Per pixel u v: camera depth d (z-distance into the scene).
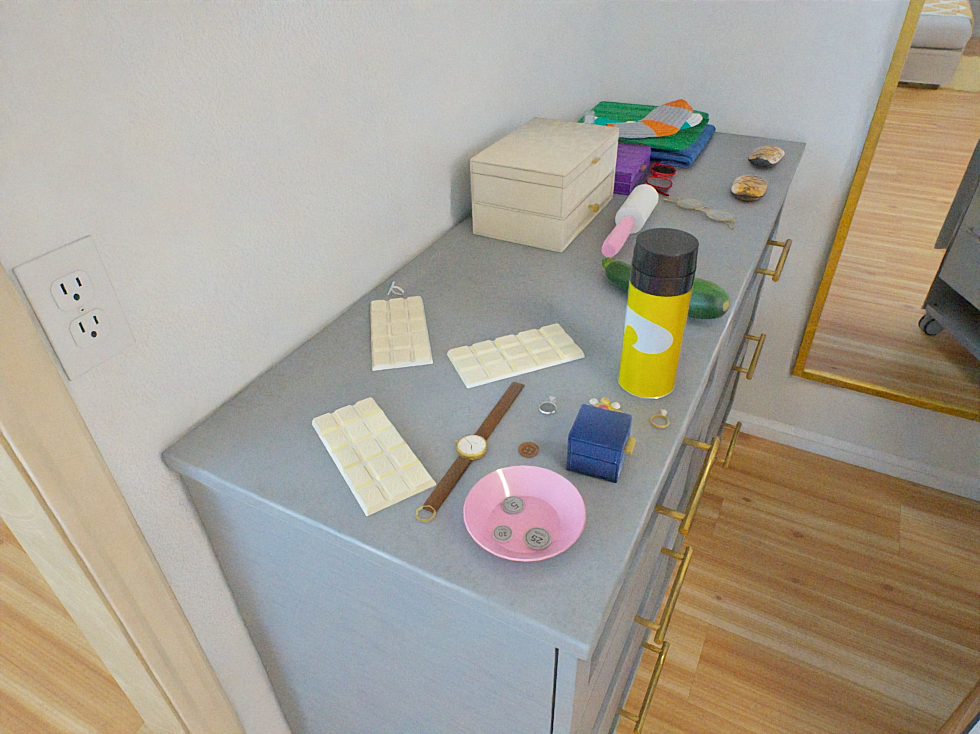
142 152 0.599
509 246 1.057
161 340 0.671
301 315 0.851
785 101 1.434
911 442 1.721
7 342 0.526
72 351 0.584
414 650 0.687
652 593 1.072
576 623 0.524
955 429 1.648
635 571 0.761
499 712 0.671
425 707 0.757
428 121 0.992
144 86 0.585
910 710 1.298
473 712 0.701
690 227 1.098
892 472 1.783
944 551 1.594
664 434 0.697
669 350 0.704
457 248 1.056
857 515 1.688
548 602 0.539
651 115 1.395
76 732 1.301
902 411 1.687
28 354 0.542
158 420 0.694
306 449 0.691
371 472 0.656
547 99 1.353
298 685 0.935
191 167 0.649
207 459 0.682
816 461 1.843
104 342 0.609
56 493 0.602
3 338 0.523
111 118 0.566
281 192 0.764
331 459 0.678
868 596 1.501
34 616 1.510
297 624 0.807
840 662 1.378
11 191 0.512
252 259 0.751
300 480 0.655
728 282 0.949
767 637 1.426
